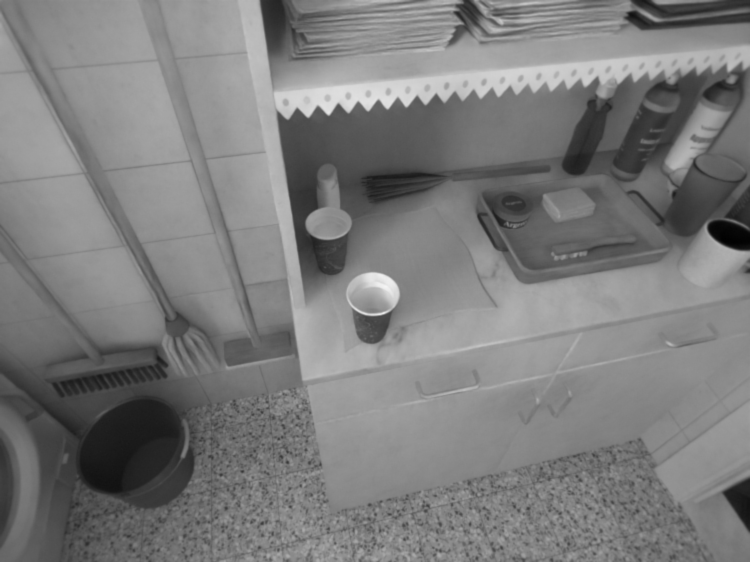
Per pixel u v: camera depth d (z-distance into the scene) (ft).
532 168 3.477
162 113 2.779
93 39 2.414
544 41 2.000
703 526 4.648
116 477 4.764
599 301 2.745
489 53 1.918
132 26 2.409
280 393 5.531
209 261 3.751
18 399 4.116
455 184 3.446
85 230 3.271
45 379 4.023
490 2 1.871
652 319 2.850
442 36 1.904
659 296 2.775
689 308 2.759
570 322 2.643
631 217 3.156
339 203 3.100
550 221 3.165
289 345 4.418
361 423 3.046
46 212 3.099
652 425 5.008
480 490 4.845
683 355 3.414
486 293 2.764
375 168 3.378
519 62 1.868
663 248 2.855
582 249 2.898
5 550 3.511
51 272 3.481
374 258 2.945
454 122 3.234
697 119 3.188
